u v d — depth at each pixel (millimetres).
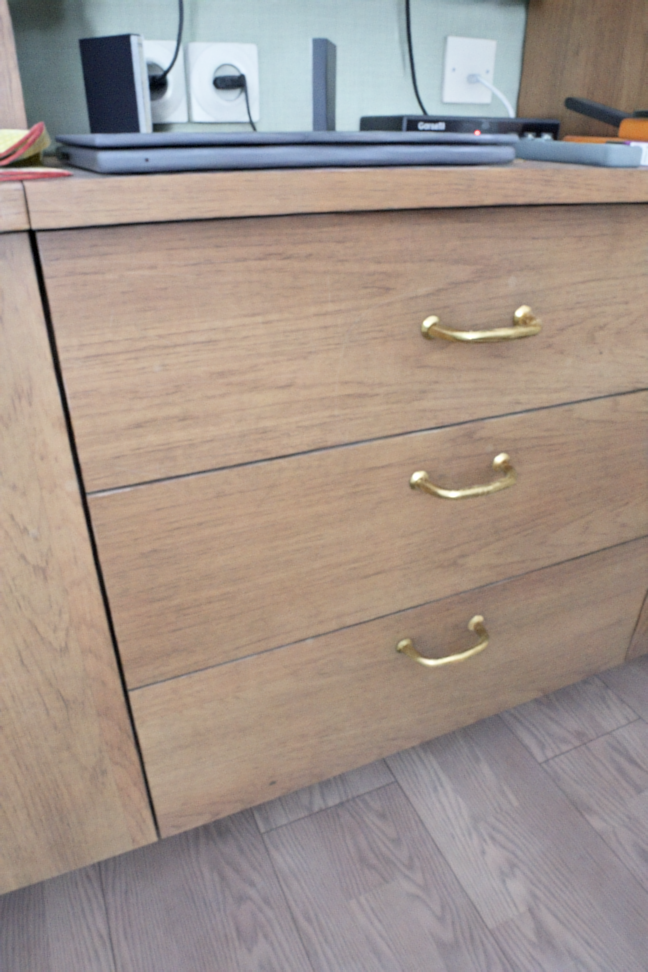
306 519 584
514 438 643
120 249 419
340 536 610
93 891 727
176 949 674
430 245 508
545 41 833
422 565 673
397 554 651
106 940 680
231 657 625
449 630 742
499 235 529
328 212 473
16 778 587
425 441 598
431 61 844
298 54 777
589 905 713
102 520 504
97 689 578
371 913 710
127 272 428
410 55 779
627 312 627
